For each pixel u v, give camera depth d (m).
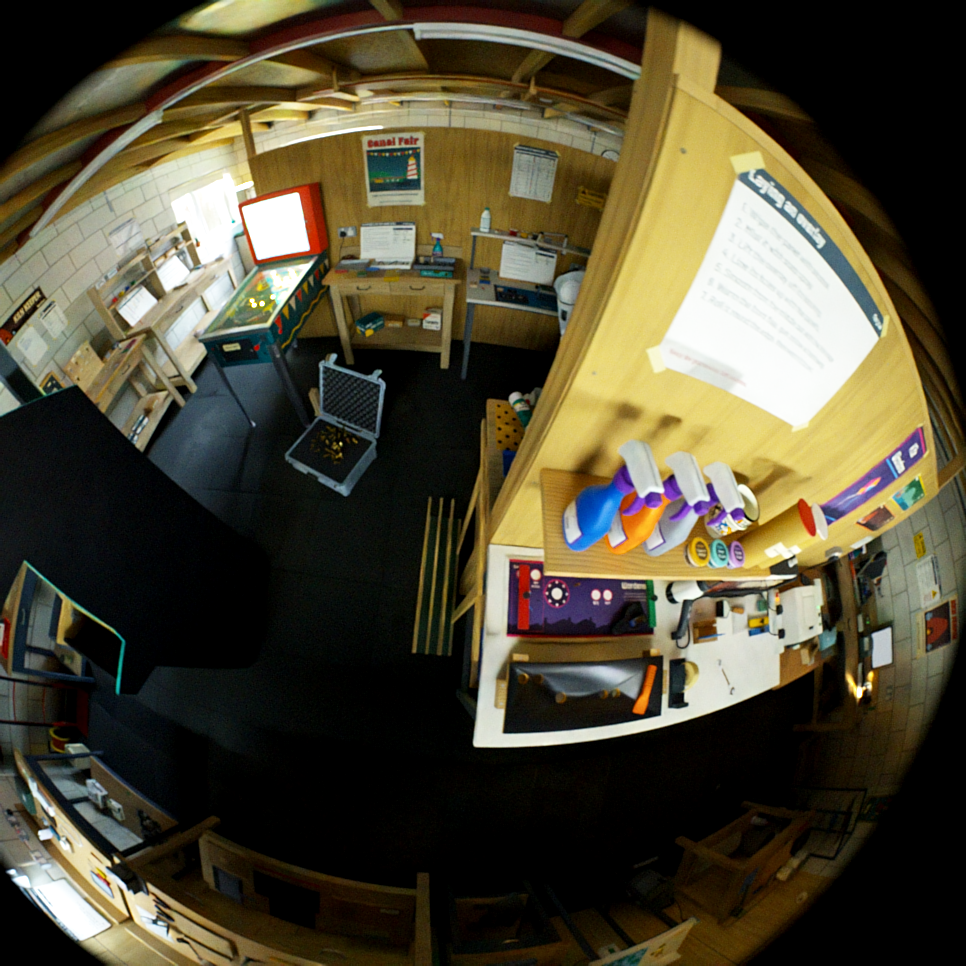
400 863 1.055
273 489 2.048
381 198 1.531
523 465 0.623
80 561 0.525
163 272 1.902
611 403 0.391
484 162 1.215
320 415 2.315
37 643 1.031
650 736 1.339
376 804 1.241
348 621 1.696
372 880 0.981
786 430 0.305
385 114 1.679
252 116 0.950
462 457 2.161
